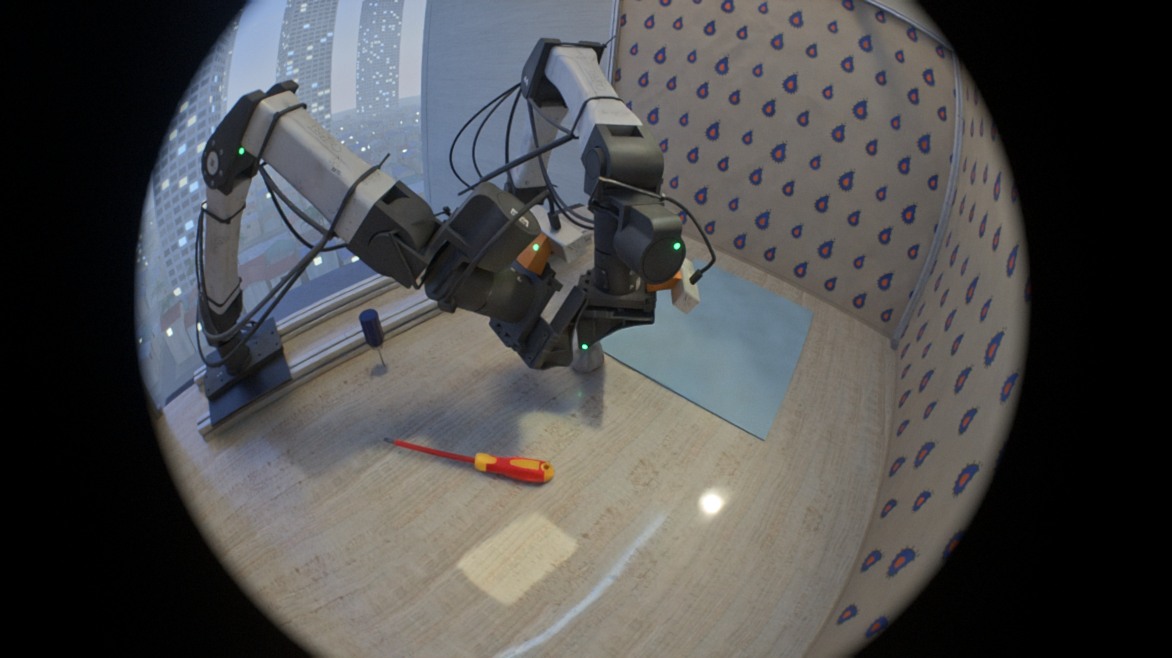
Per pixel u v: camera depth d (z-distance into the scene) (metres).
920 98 0.415
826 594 0.254
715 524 0.366
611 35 0.848
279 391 0.432
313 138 0.257
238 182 0.267
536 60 0.468
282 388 0.437
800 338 0.662
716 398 0.531
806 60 0.581
